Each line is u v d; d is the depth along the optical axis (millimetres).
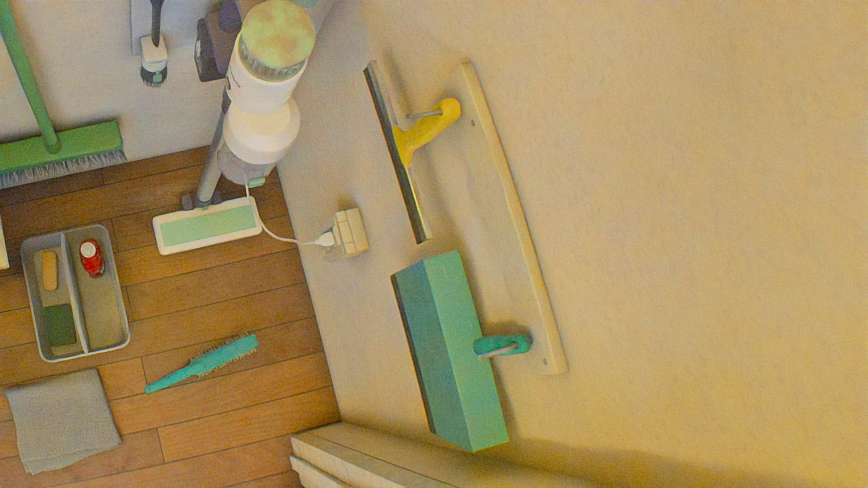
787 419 412
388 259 1160
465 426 814
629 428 587
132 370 1678
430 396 965
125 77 1292
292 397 1656
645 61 500
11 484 1606
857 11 328
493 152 743
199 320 1708
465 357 829
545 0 613
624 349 584
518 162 719
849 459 376
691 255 485
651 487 561
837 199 357
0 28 925
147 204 1785
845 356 367
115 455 1624
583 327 646
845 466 379
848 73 338
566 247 657
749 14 393
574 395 675
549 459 739
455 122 811
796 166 380
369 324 1319
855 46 332
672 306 513
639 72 509
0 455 1625
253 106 883
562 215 655
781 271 402
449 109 780
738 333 445
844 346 367
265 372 1673
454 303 846
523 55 669
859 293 354
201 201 1653
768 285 414
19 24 1020
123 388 1666
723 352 462
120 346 1602
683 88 465
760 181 409
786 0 365
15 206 1786
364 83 1112
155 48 1112
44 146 1436
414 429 1169
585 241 623
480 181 779
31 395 1634
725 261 450
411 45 918
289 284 1729
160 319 1709
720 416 471
